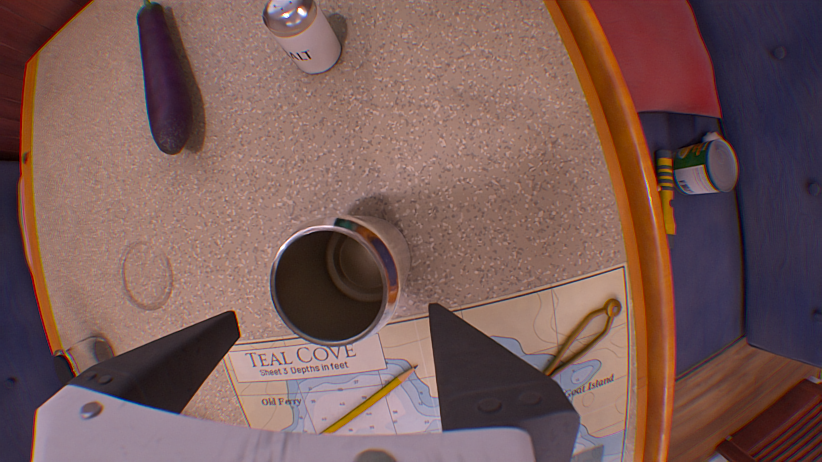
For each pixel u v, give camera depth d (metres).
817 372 0.945
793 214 0.347
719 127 0.503
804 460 0.608
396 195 0.279
